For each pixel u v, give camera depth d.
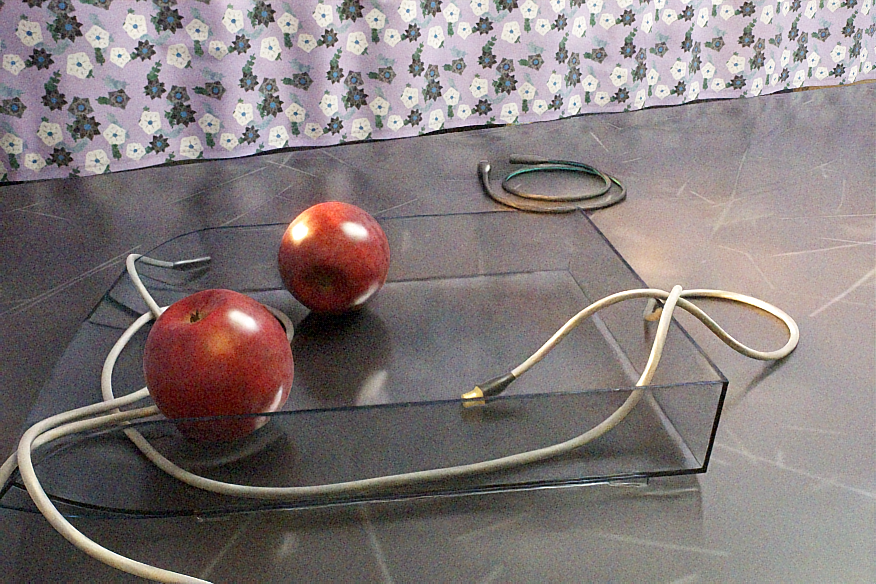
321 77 0.980
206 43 0.915
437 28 1.025
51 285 0.645
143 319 0.544
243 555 0.374
